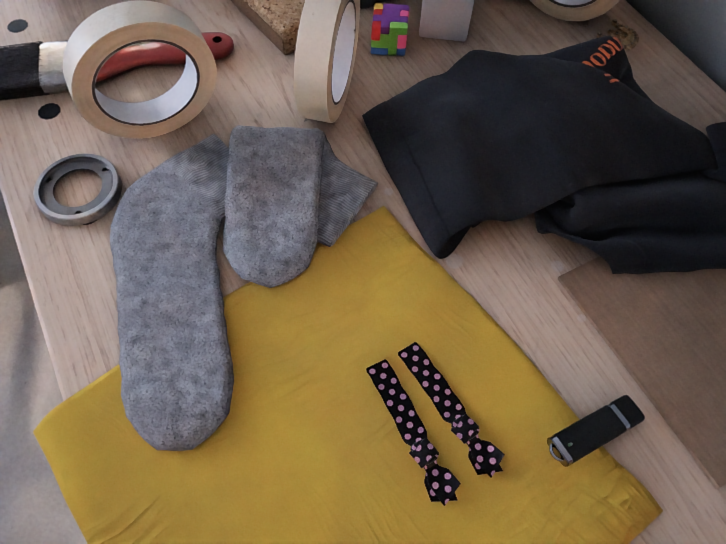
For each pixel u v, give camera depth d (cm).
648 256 45.3
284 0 56.9
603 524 37.6
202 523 37.6
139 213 47.6
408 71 56.8
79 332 43.6
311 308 44.8
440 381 42.0
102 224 48.0
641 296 45.5
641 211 46.0
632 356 43.1
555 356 43.4
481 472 39.3
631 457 40.1
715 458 39.8
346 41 53.2
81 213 47.4
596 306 45.0
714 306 45.2
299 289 45.5
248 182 47.5
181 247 46.3
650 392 41.9
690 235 47.2
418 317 44.3
